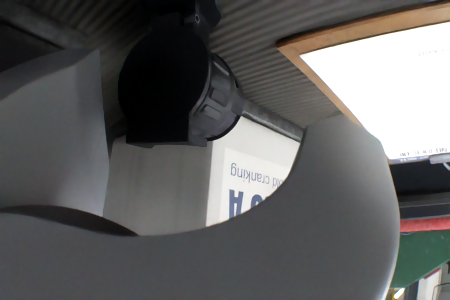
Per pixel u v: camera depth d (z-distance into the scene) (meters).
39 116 0.072
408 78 0.167
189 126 0.117
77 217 0.053
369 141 0.077
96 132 0.112
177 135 0.118
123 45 0.175
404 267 0.966
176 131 0.119
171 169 0.240
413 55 0.142
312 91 0.216
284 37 0.157
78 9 0.140
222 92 0.133
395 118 0.233
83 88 0.090
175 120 0.119
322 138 0.068
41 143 0.076
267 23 0.147
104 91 0.244
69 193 0.096
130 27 0.157
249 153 0.238
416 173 0.475
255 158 0.242
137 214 0.262
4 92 0.059
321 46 0.154
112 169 0.318
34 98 0.068
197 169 0.218
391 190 0.058
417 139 0.276
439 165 0.445
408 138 0.276
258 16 0.142
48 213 0.052
